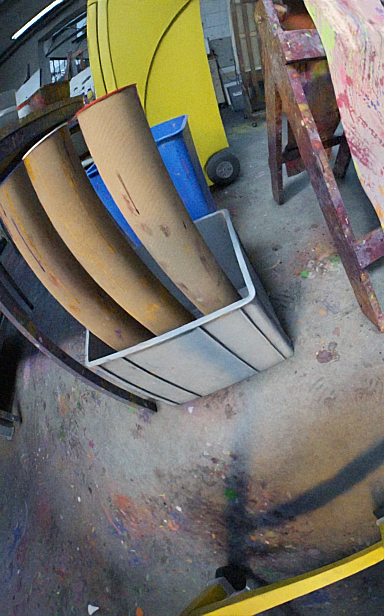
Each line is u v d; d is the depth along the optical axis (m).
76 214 0.162
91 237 0.185
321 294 0.665
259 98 2.355
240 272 0.646
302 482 0.262
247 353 0.405
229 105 3.663
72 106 0.373
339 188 1.127
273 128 0.672
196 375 0.352
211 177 1.138
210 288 0.328
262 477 0.261
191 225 0.291
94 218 0.190
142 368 0.262
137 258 0.269
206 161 1.127
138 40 0.590
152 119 0.818
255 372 0.463
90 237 0.183
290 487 0.248
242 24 1.809
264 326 0.390
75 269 0.196
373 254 0.499
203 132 1.038
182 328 0.282
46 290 0.535
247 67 2.116
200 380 0.367
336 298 0.652
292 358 0.509
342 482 0.265
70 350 0.362
